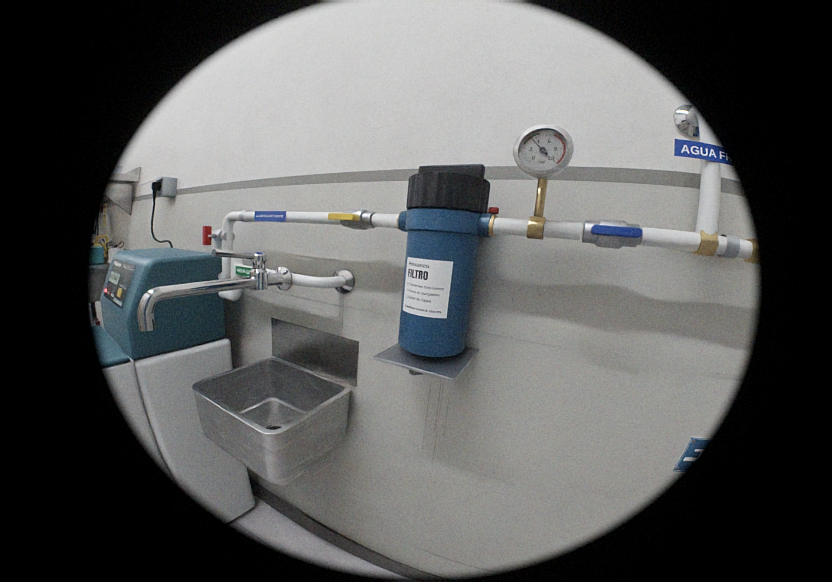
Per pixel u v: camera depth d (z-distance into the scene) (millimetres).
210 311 683
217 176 774
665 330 379
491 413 507
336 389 640
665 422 387
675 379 378
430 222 379
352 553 734
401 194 531
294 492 814
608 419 424
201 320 665
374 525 682
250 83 681
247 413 657
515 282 463
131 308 522
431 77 477
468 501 550
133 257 592
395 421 601
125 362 509
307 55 590
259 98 669
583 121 391
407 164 518
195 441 663
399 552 662
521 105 424
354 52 537
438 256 387
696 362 363
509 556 525
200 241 846
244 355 809
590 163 396
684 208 351
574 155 403
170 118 903
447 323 406
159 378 578
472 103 455
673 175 351
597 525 440
